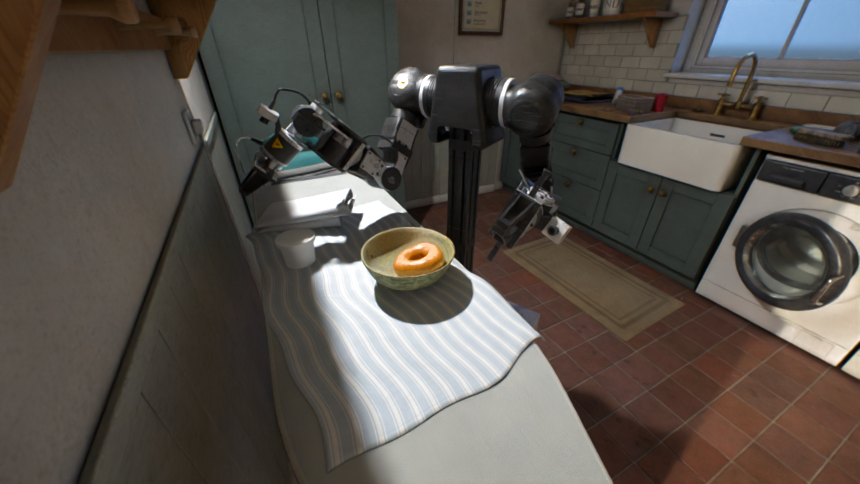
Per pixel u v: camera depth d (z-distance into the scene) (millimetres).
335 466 350
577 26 2791
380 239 655
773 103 1855
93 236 332
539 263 2210
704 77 2093
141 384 325
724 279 1792
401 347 490
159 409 359
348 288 610
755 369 1493
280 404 413
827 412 1317
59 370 244
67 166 319
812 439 1226
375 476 344
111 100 459
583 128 2324
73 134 343
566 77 3009
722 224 1730
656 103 2114
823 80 1733
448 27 2429
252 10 1477
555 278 2068
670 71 2268
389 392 426
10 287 221
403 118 781
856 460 1164
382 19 1729
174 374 417
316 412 402
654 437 1233
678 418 1296
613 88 2646
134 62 600
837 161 1303
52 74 334
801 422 1282
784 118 1822
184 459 386
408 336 509
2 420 193
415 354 479
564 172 2555
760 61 1982
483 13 2493
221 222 1008
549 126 642
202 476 423
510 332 514
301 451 365
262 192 1017
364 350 485
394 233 670
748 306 1725
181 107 897
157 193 543
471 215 871
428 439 376
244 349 866
